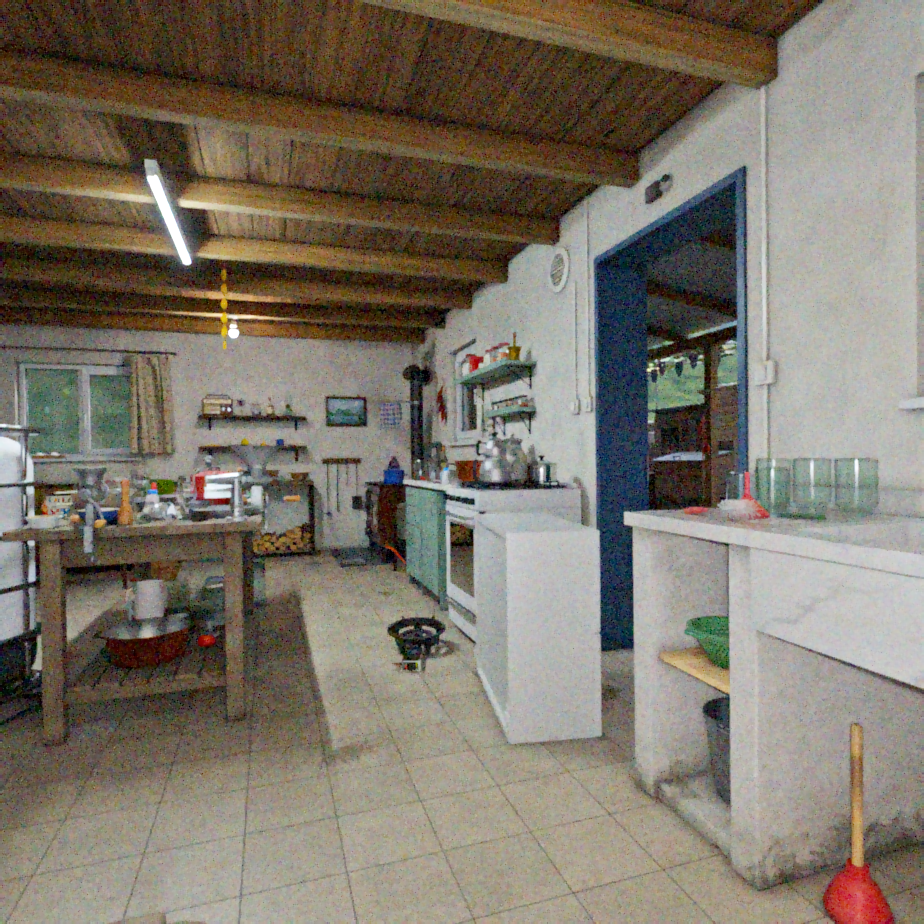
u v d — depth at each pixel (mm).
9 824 1744
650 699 1835
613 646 3245
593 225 3254
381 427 6468
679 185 2575
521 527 2359
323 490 6969
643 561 1857
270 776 1991
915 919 1346
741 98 2234
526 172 2744
